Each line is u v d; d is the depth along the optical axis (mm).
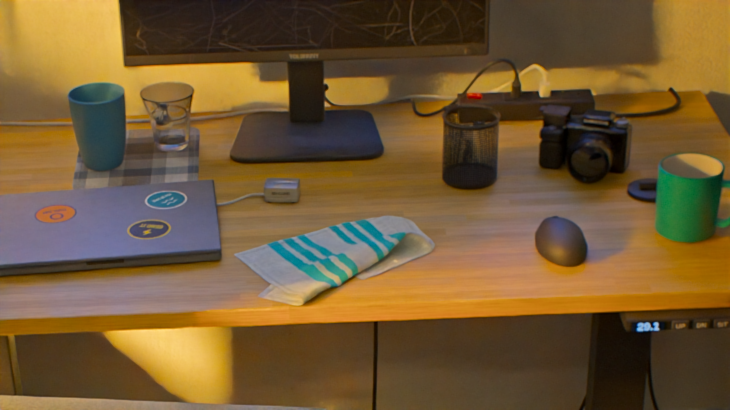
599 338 2402
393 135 2474
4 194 2374
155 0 2367
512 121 2493
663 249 2113
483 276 2079
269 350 2911
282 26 2375
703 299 2019
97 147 2382
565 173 2325
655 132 2428
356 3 2352
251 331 2890
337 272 2088
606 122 2282
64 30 2591
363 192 2310
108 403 1580
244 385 2952
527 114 2483
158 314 2048
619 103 2529
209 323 2053
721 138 2397
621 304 2025
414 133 2476
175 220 2217
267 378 2943
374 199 2288
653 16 2557
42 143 2525
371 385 2947
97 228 2210
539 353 2902
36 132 2564
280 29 2377
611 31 2572
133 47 2404
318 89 2478
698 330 2869
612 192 2264
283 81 2631
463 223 2209
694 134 2414
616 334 2397
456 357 2910
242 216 2266
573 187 2285
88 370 2942
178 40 2394
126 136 2521
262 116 2538
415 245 2146
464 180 2287
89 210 2259
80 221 2231
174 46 2399
